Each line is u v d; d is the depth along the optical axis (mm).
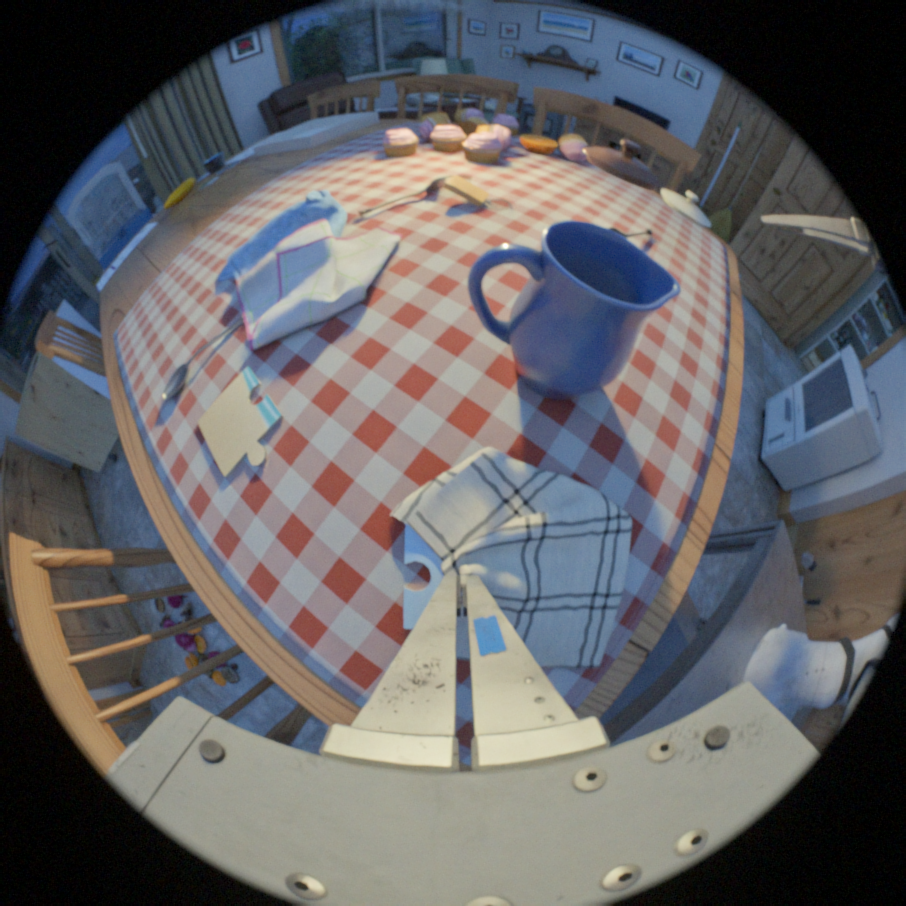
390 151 326
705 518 191
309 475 198
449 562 157
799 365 1209
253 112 593
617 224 288
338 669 164
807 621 447
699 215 212
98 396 677
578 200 301
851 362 331
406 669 79
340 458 201
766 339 1228
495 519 183
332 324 231
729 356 237
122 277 323
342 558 184
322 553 185
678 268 271
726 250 313
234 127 580
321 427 207
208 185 424
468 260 252
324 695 158
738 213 1232
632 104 877
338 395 214
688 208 213
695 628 682
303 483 197
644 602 175
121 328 259
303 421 208
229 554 182
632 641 170
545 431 208
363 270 232
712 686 254
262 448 199
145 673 669
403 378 217
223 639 794
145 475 197
